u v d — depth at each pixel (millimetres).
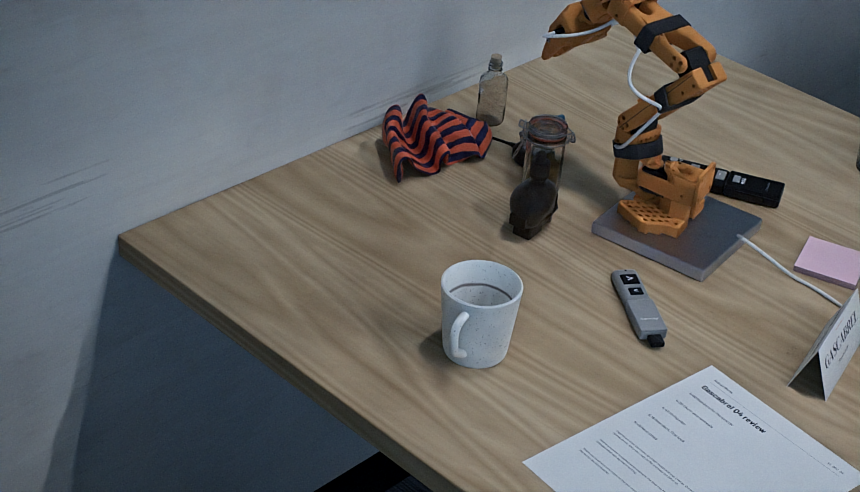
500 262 1736
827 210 1889
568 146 1977
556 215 1831
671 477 1446
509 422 1498
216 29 1695
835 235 1840
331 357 1564
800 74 2888
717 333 1650
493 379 1553
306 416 2185
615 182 1908
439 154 1878
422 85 2024
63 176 1628
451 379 1548
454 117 1934
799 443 1503
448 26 2007
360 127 1968
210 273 1675
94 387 1821
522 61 2173
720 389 1567
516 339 1614
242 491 2153
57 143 1600
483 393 1533
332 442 2269
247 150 1827
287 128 1862
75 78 1578
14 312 1667
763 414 1537
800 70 2880
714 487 1438
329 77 1876
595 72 2166
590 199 1869
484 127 1946
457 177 1890
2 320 1660
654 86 2142
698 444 1490
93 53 1580
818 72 2945
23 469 1795
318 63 1849
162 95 1681
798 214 1875
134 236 1726
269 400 2099
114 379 1841
